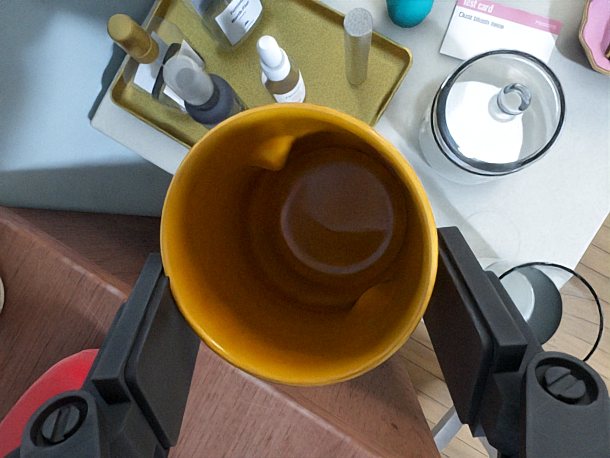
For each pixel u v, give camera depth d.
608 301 1.041
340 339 0.106
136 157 0.522
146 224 0.554
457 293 0.086
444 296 0.095
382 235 0.146
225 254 0.120
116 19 0.269
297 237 0.155
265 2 0.369
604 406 0.064
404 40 0.358
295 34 0.366
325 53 0.362
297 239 0.155
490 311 0.078
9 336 0.291
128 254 0.407
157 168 0.585
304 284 0.145
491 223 0.349
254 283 0.127
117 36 0.269
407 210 0.132
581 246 0.341
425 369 1.093
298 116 0.086
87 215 0.453
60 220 0.394
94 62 0.379
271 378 0.094
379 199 0.145
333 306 0.131
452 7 0.354
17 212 0.356
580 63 0.341
